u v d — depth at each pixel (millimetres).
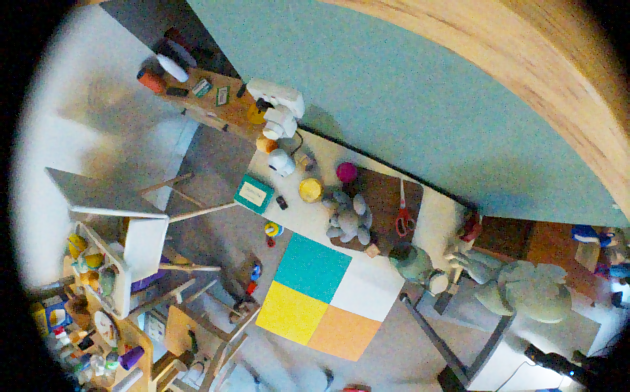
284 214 598
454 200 650
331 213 598
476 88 173
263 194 573
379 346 1177
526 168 242
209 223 1214
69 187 305
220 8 186
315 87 345
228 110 735
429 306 974
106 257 463
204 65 635
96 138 552
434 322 1182
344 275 1196
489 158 288
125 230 645
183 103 763
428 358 1168
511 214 464
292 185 602
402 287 1196
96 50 380
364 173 599
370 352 1175
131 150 781
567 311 173
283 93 383
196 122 1205
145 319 1178
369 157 650
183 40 467
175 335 741
